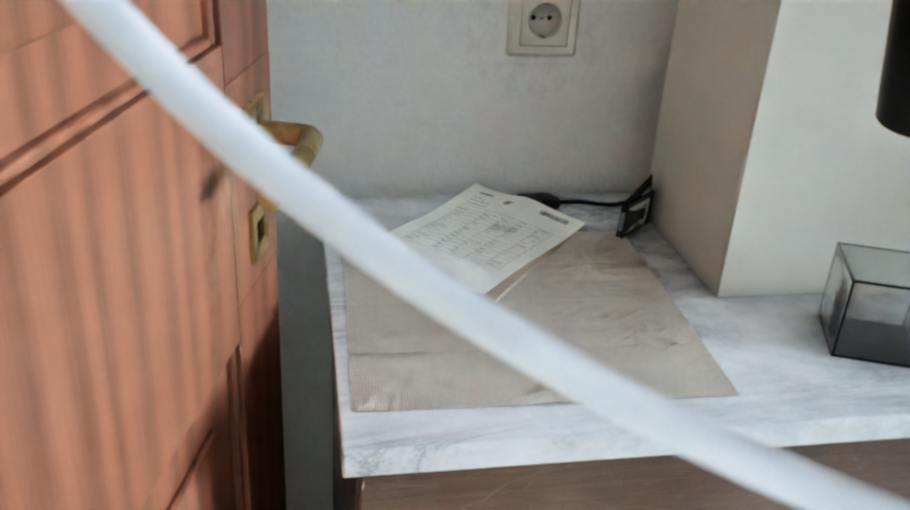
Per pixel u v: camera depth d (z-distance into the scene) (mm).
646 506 708
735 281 846
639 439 659
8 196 363
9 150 379
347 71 977
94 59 446
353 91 989
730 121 815
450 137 1033
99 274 451
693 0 881
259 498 813
